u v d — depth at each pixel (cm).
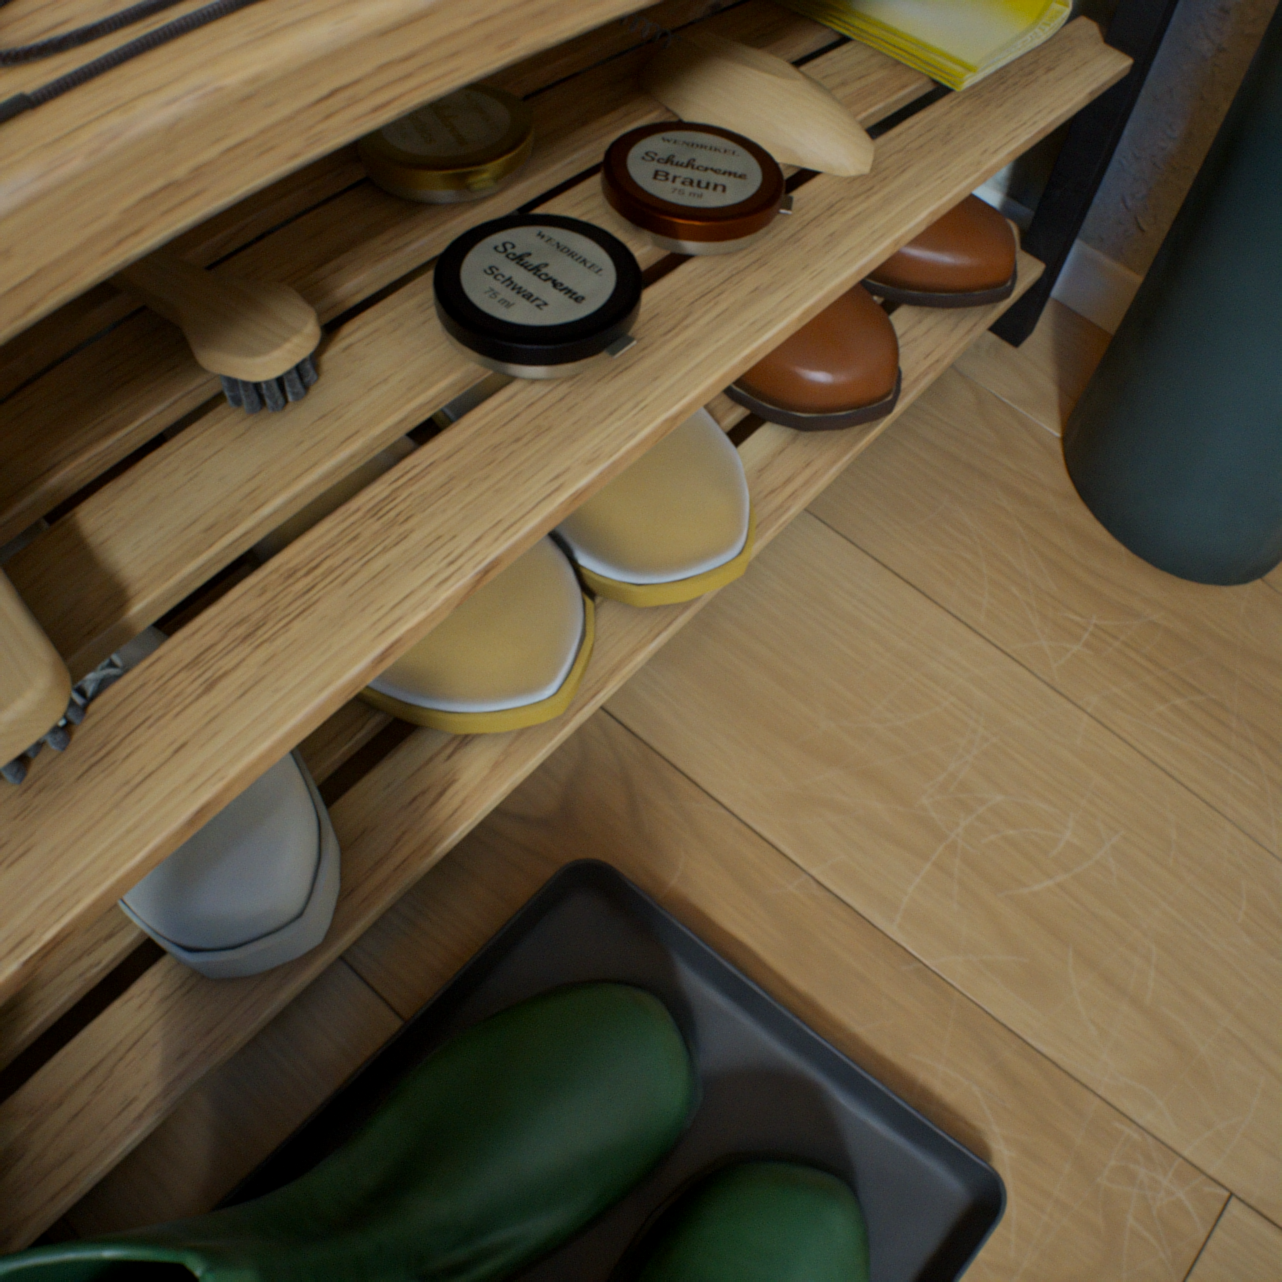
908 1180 46.0
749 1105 47.6
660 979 50.7
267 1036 47.0
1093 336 82.4
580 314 36.6
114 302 37.9
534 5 17.6
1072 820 58.1
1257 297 52.6
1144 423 63.7
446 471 34.5
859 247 43.6
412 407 36.1
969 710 61.5
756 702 60.4
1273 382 54.7
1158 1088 49.5
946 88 79.5
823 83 51.4
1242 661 65.7
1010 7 56.6
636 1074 41.2
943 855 56.2
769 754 58.6
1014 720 61.4
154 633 41.4
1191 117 67.4
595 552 51.1
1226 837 58.2
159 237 14.5
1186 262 57.2
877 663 62.7
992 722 61.2
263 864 37.3
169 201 14.2
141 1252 15.4
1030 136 51.3
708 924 52.9
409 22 15.7
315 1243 22.9
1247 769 61.0
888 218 45.1
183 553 31.7
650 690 60.1
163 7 14.6
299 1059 46.6
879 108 50.9
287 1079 46.0
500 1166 35.7
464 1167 34.8
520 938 50.6
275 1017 47.6
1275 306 52.0
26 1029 38.1
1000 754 60.0
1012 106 52.8
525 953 50.7
